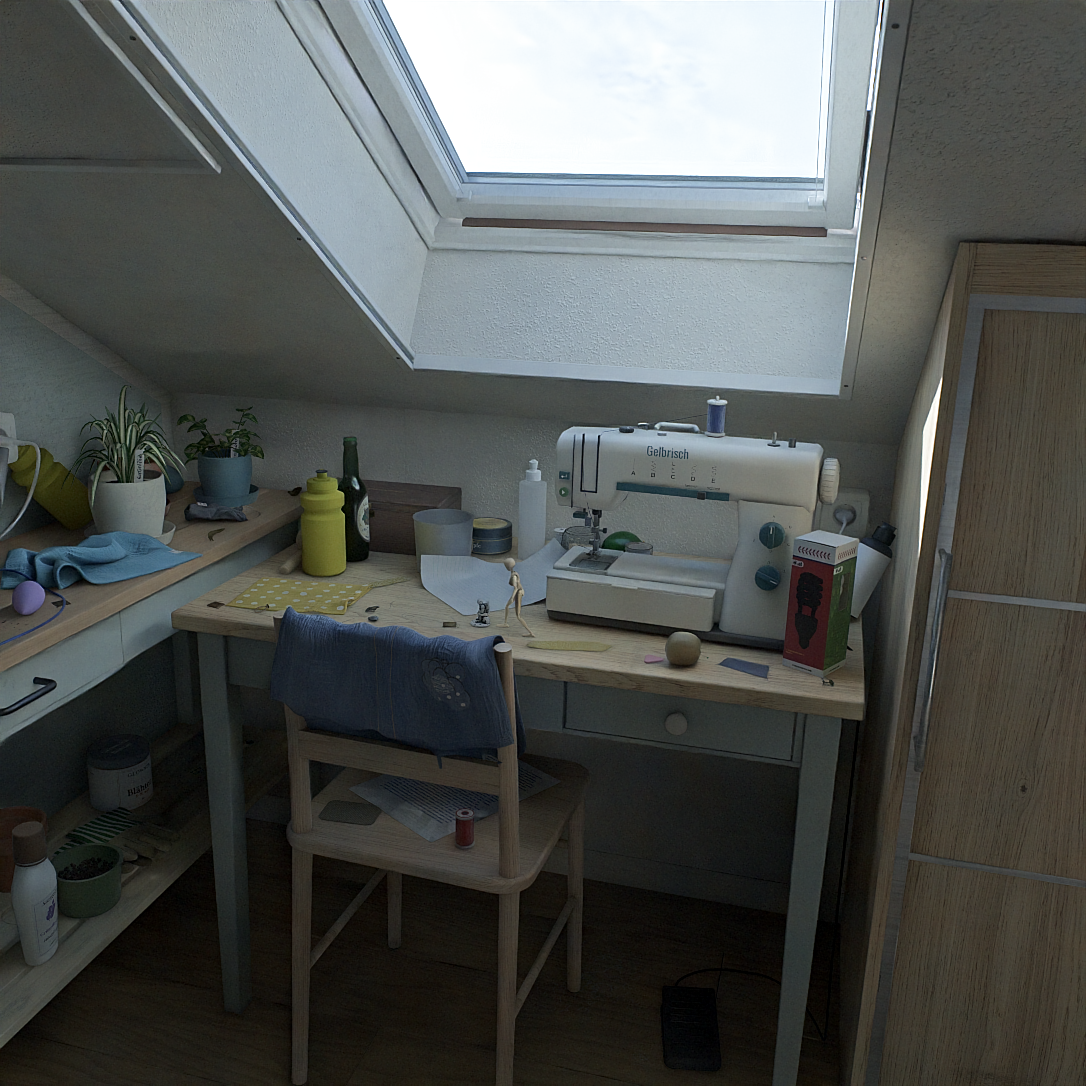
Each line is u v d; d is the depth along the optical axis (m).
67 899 1.717
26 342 1.869
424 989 1.975
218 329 1.895
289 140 1.478
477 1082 1.764
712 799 2.205
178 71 1.190
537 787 1.792
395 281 1.878
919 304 1.417
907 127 1.071
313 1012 1.910
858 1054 1.538
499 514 2.166
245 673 1.717
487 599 1.777
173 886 2.257
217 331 1.906
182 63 1.194
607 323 1.893
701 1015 1.864
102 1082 1.742
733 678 1.495
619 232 1.899
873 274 1.360
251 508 2.103
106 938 1.692
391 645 1.456
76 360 1.997
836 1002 1.973
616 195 1.854
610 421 2.044
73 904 1.719
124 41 1.133
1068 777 1.410
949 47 0.956
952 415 1.285
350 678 1.493
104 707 2.179
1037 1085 1.533
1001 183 1.136
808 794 1.513
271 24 1.405
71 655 1.558
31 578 1.608
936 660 1.342
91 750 2.045
